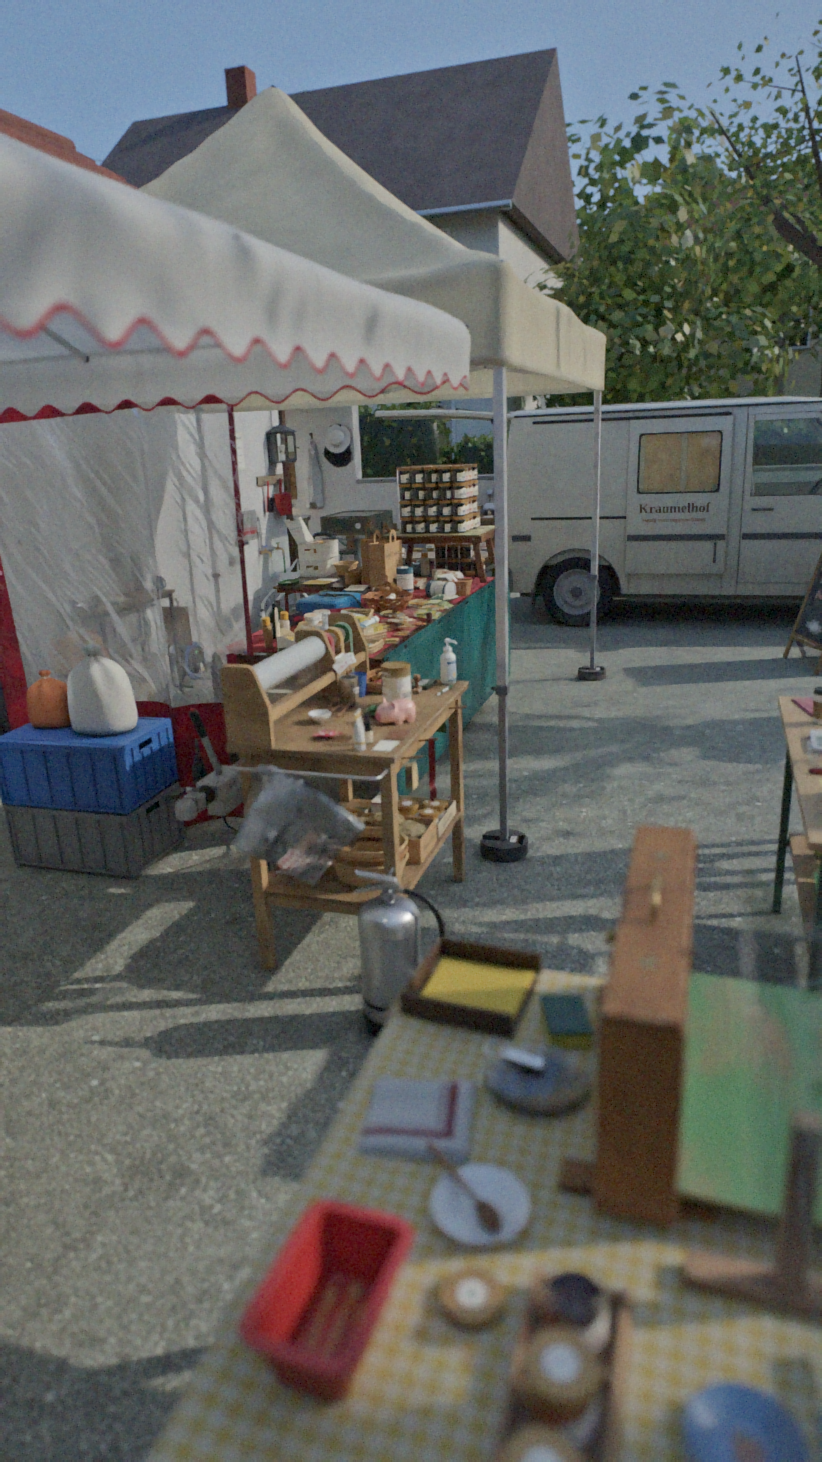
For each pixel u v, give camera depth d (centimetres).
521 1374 91.9
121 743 361.1
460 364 273.7
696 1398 88.1
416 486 551.5
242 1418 89.7
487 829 405.3
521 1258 105.9
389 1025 148.4
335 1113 238.4
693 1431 85.5
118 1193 215.9
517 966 161.3
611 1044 101.9
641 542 766.9
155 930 333.0
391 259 352.3
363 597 479.8
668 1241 107.3
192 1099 245.9
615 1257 105.5
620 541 776.4
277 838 359.7
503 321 316.9
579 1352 86.0
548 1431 79.3
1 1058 266.1
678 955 110.7
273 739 275.1
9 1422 165.9
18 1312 187.1
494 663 580.5
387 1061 139.7
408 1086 132.3
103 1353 177.8
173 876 374.3
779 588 751.0
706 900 336.5
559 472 776.2
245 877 370.6
